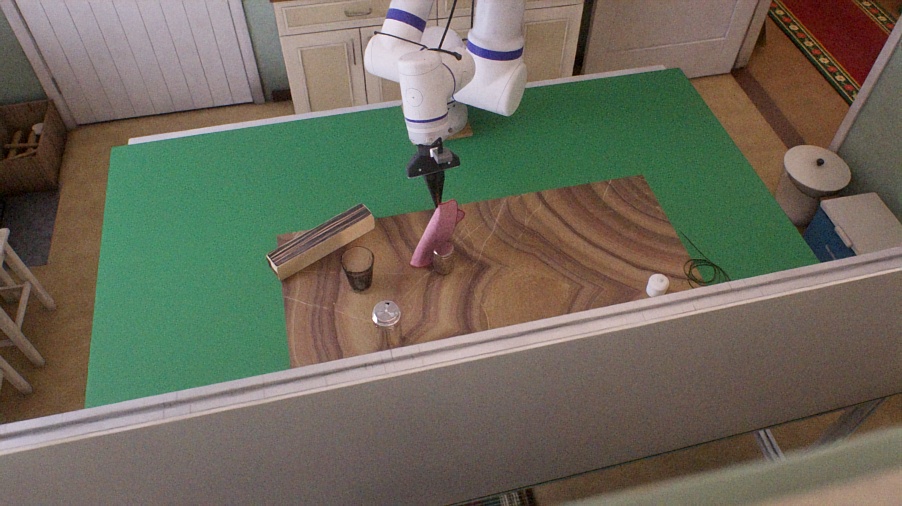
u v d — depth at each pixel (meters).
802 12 4.273
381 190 2.024
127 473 1.022
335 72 3.031
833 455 0.218
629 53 3.559
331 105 3.161
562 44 3.190
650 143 2.181
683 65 3.719
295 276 1.818
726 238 1.937
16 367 2.587
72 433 0.925
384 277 1.823
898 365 1.491
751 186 2.071
